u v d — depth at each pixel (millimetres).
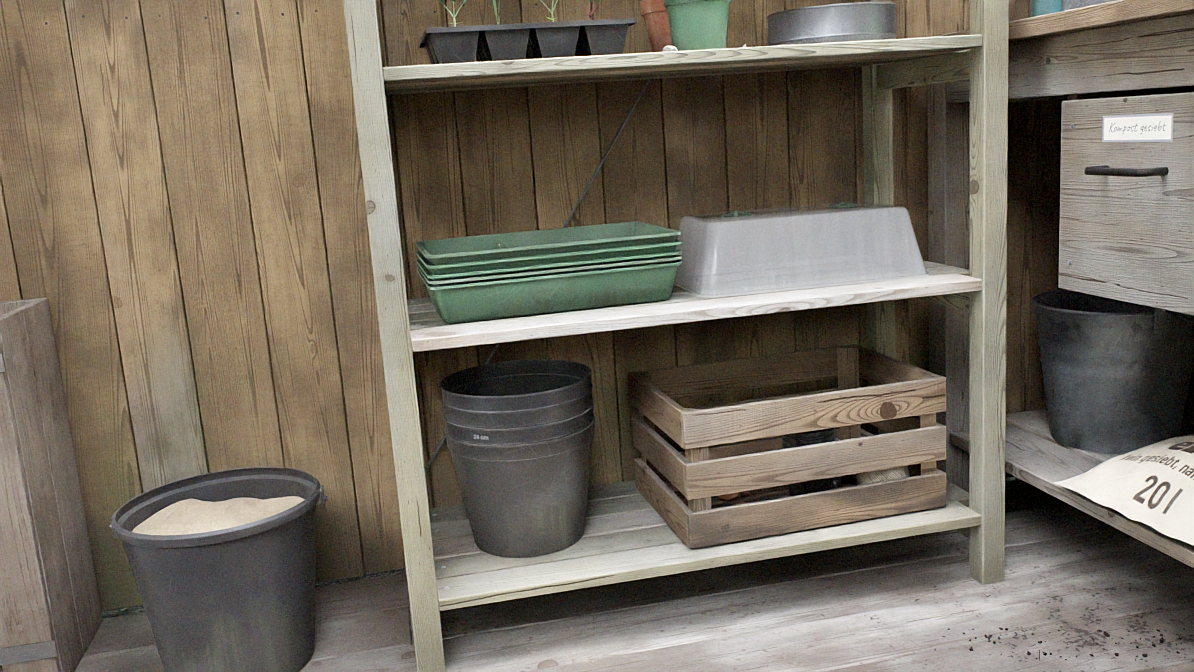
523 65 1360
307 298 1735
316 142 1695
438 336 1402
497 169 1765
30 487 1476
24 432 1476
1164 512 1419
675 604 1659
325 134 1696
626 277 1522
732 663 1466
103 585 1746
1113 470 1538
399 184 1761
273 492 1651
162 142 1645
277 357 1742
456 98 1730
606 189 1812
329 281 1746
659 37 1635
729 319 1903
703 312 1473
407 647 1579
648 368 1886
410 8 1690
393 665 1527
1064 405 1772
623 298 1534
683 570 1537
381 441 1804
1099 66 1418
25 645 1490
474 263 1454
